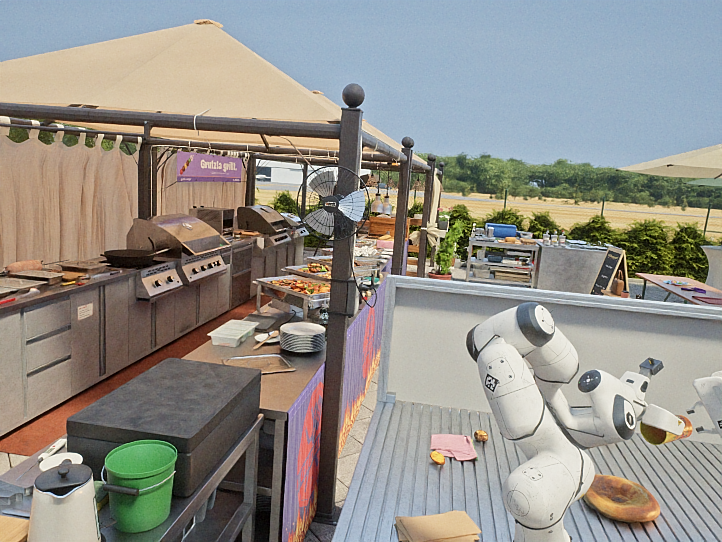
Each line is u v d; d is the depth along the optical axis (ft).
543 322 3.933
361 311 13.091
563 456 3.729
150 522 4.781
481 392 7.601
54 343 12.764
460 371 7.601
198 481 5.442
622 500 5.620
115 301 14.925
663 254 39.773
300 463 8.193
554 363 4.314
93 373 14.309
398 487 5.618
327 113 9.216
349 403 12.400
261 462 8.246
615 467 6.383
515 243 31.803
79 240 17.355
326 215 7.866
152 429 5.293
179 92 10.245
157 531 4.786
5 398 11.512
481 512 5.300
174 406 5.822
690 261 39.704
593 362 7.293
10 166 14.605
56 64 11.525
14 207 14.744
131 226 19.608
